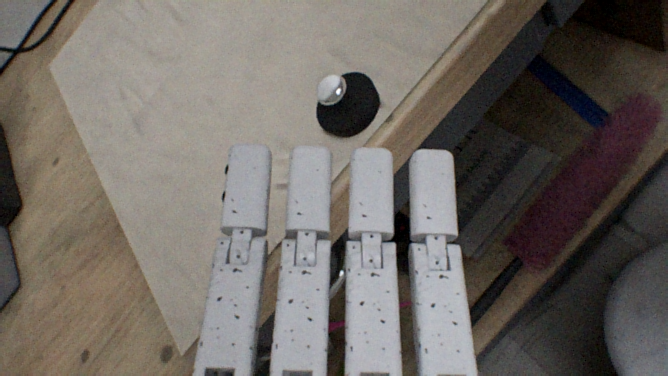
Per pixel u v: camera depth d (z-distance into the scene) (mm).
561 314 1073
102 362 409
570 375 1024
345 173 346
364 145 346
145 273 417
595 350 1016
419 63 343
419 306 147
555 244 846
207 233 394
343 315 1065
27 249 537
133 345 397
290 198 163
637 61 927
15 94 708
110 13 631
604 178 827
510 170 964
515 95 1034
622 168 820
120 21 608
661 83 891
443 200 163
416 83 338
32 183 585
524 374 1069
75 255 485
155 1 578
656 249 694
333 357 1042
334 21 404
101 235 473
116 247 454
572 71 987
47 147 597
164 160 459
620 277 707
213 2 510
